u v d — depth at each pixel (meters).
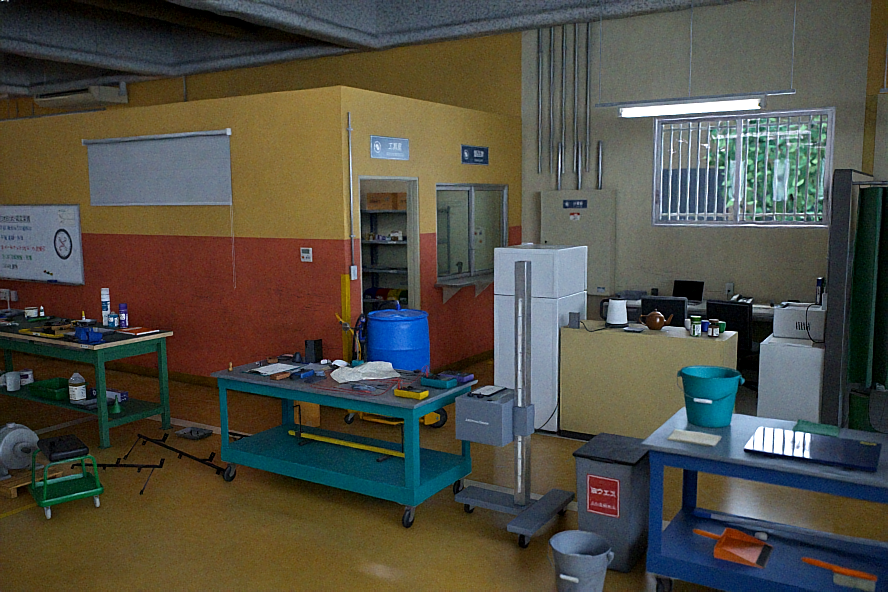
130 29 11.517
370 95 6.810
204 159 7.400
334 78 10.733
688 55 8.235
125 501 4.815
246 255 7.263
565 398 5.961
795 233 7.889
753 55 7.902
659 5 8.090
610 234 8.738
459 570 3.882
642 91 8.533
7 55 13.886
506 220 9.176
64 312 8.902
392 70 10.217
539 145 9.208
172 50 12.173
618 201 8.820
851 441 3.398
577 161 9.021
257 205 7.117
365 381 4.780
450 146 7.988
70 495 4.598
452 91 9.781
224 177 7.282
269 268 7.127
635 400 5.668
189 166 7.519
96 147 8.242
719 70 8.090
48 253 8.918
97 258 8.461
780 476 3.202
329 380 4.802
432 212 7.775
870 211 5.484
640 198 8.683
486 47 9.463
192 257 7.657
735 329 6.994
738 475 3.291
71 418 6.668
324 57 10.781
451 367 8.270
